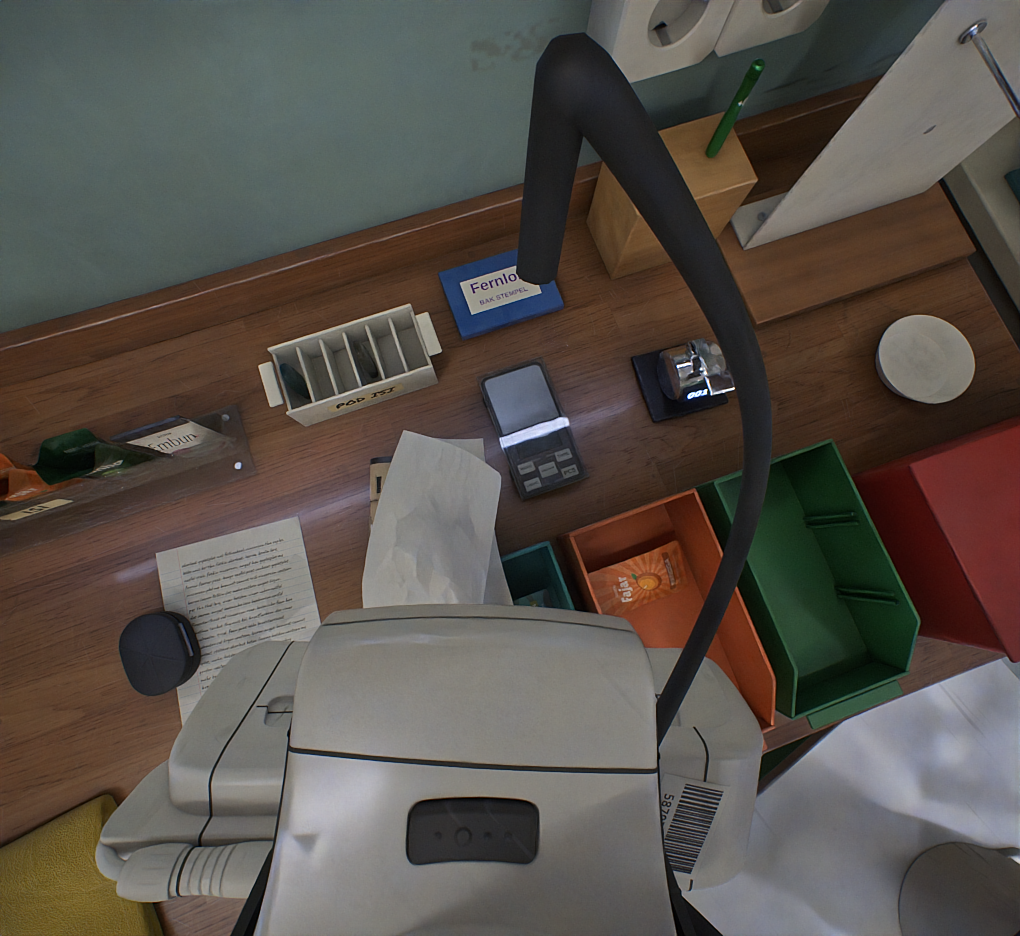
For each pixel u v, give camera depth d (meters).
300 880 0.078
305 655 0.084
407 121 0.345
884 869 0.515
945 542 0.364
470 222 0.447
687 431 0.460
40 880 0.359
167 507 0.433
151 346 0.457
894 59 0.462
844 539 0.407
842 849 0.517
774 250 0.477
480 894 0.079
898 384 0.471
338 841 0.079
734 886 0.508
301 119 0.317
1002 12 0.287
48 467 0.359
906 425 0.467
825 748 0.533
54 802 0.391
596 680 0.084
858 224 0.485
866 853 0.517
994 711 0.546
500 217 0.455
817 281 0.473
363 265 0.453
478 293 0.461
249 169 0.338
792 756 0.539
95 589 0.419
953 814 0.527
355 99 0.317
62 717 0.401
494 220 0.456
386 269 0.471
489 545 0.241
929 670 0.429
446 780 0.080
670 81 0.392
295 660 0.192
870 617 0.409
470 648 0.084
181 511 0.432
